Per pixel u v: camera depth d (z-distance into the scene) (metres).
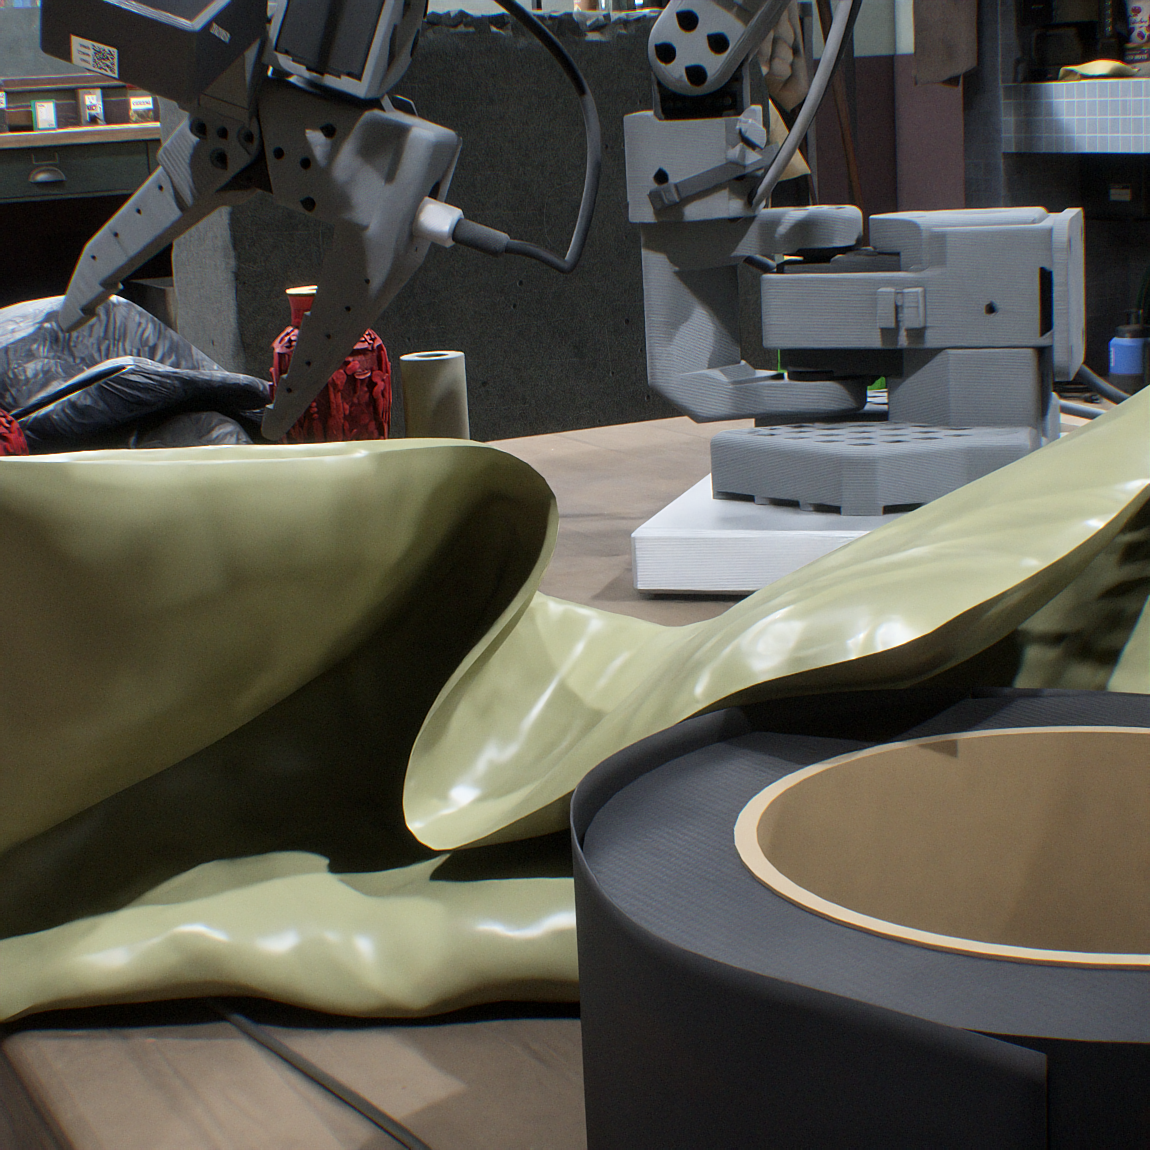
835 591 0.304
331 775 0.376
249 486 0.307
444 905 0.332
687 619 0.569
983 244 0.599
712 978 0.218
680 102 0.611
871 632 0.284
